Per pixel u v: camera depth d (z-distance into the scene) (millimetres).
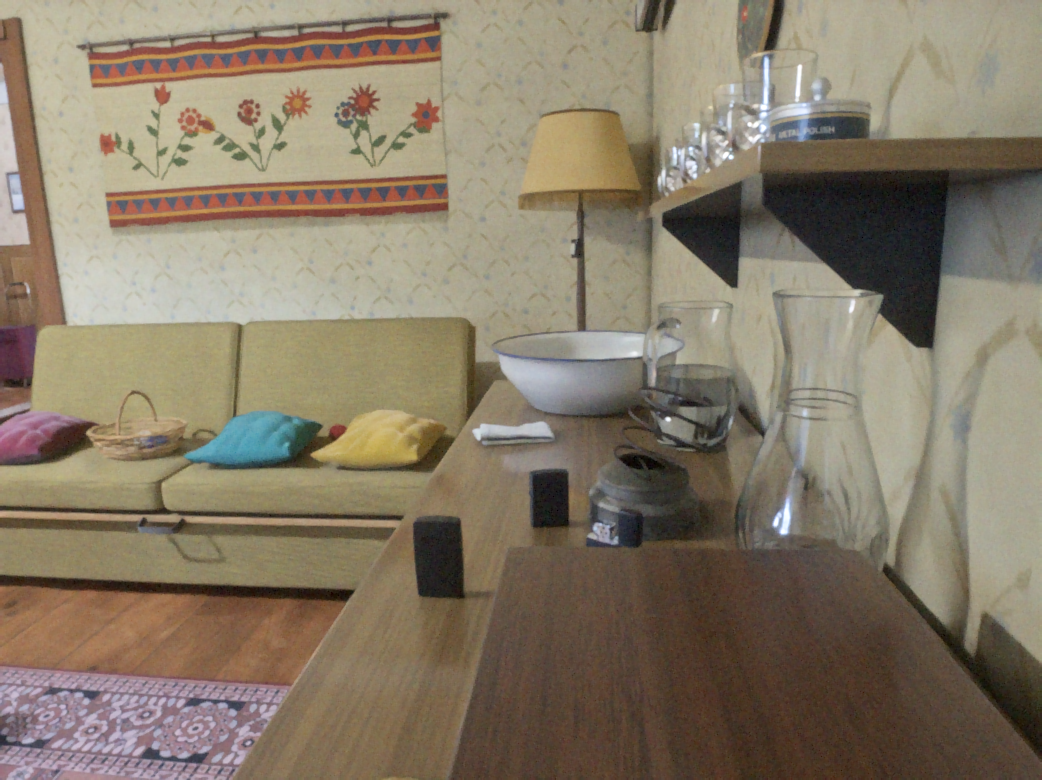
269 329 2524
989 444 425
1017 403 396
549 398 1048
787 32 845
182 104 2734
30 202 2885
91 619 2065
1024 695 385
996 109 411
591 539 535
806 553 431
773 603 373
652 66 2537
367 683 421
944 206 475
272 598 2183
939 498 489
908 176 405
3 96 5608
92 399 2557
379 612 505
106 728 1567
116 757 1473
